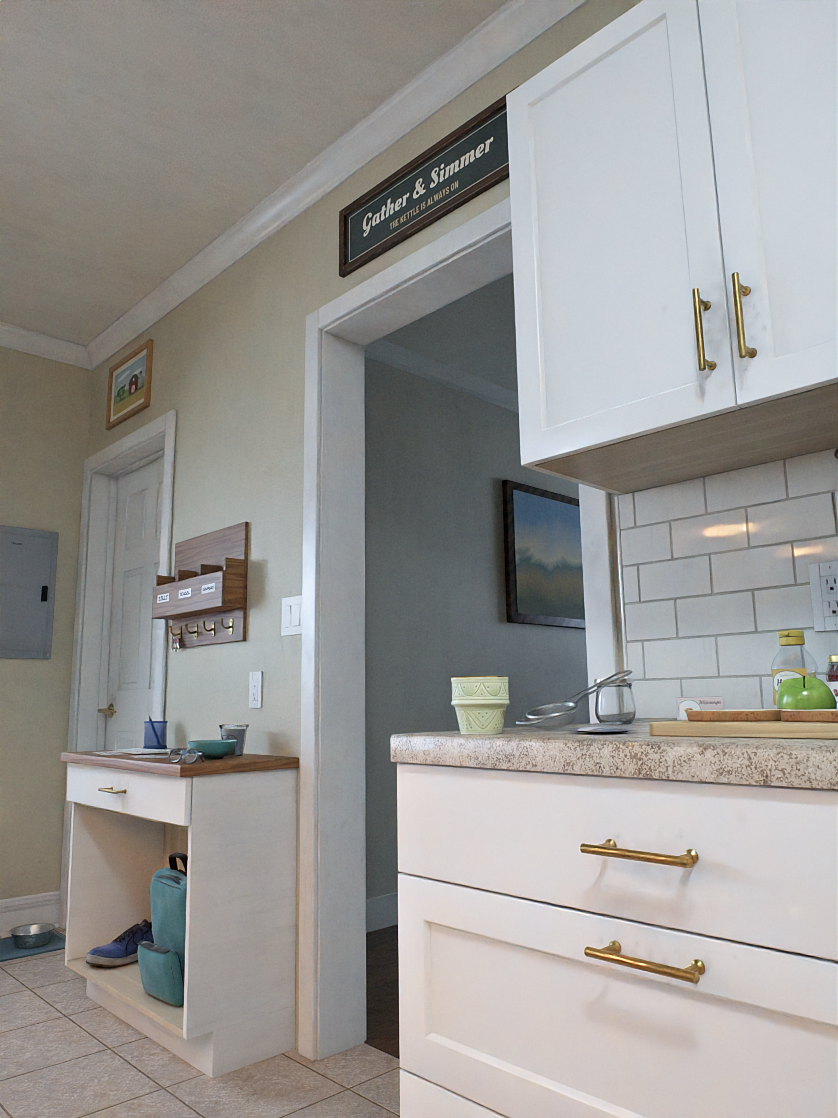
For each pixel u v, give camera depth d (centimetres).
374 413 379.7
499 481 438.1
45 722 354.9
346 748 235.0
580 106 143.1
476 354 401.0
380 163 238.6
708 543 149.5
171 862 234.7
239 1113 186.4
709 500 150.3
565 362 139.3
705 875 79.6
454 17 200.6
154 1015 213.9
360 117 235.5
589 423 133.3
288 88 223.6
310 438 246.3
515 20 197.9
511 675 423.2
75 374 385.7
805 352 108.4
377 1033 231.8
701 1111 77.8
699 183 123.0
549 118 148.2
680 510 154.4
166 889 227.7
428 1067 103.1
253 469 271.7
